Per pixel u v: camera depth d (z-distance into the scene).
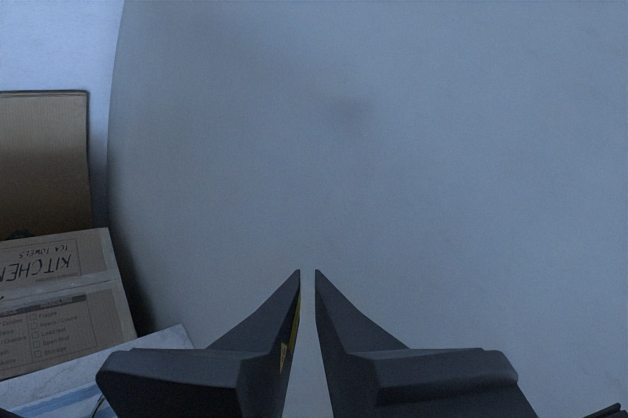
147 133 0.427
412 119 0.133
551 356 0.097
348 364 0.063
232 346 0.067
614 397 0.077
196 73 0.281
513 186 0.106
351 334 0.074
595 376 0.083
